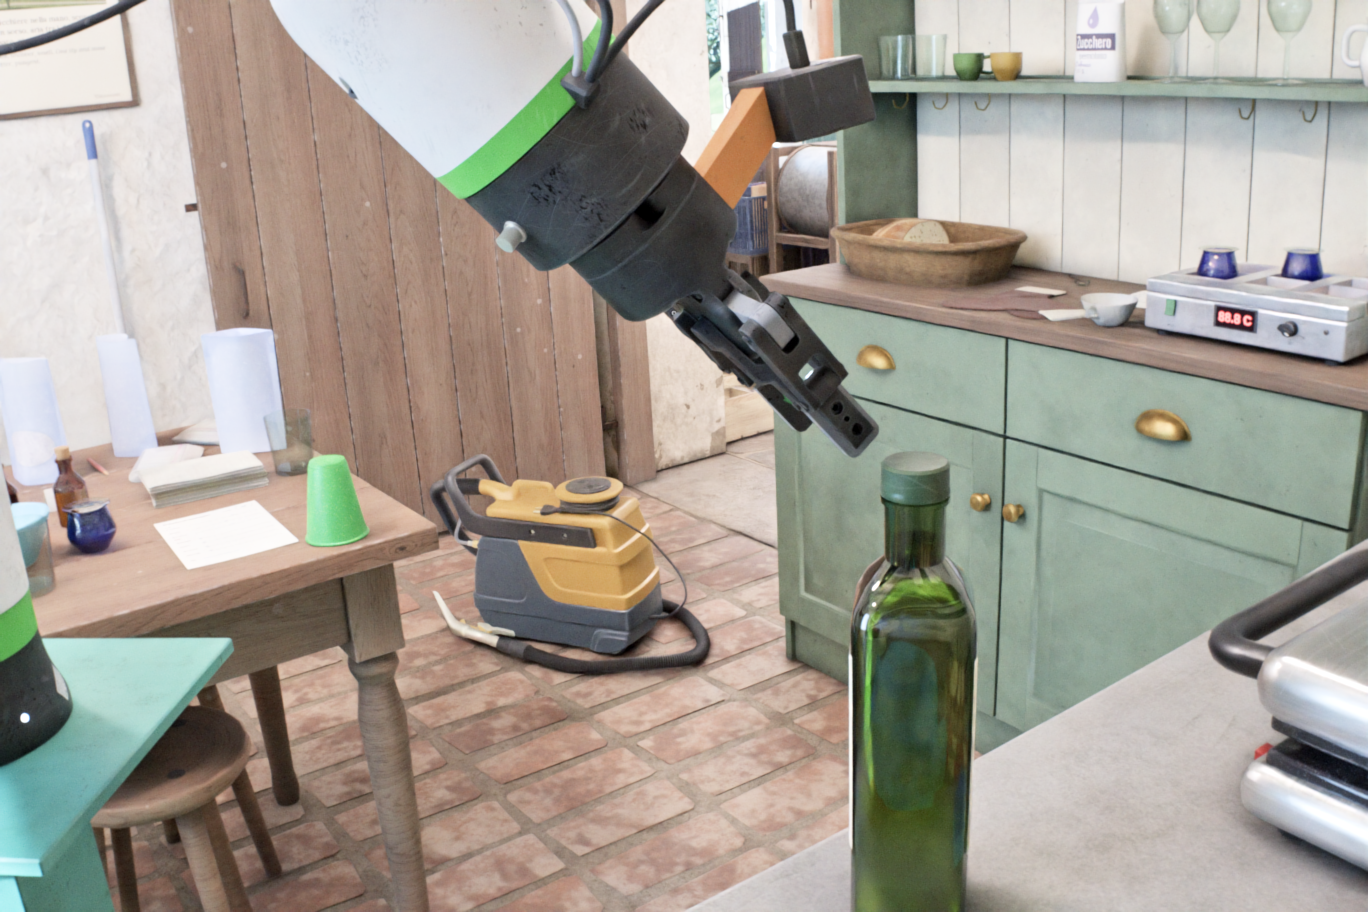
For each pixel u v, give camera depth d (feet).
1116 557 6.684
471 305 11.965
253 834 7.072
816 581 8.900
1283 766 2.238
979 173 8.570
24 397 6.269
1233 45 6.806
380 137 11.081
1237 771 2.515
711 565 11.306
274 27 10.324
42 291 10.136
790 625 9.379
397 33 1.649
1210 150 7.091
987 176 8.518
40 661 2.733
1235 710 2.746
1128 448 6.457
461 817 7.711
